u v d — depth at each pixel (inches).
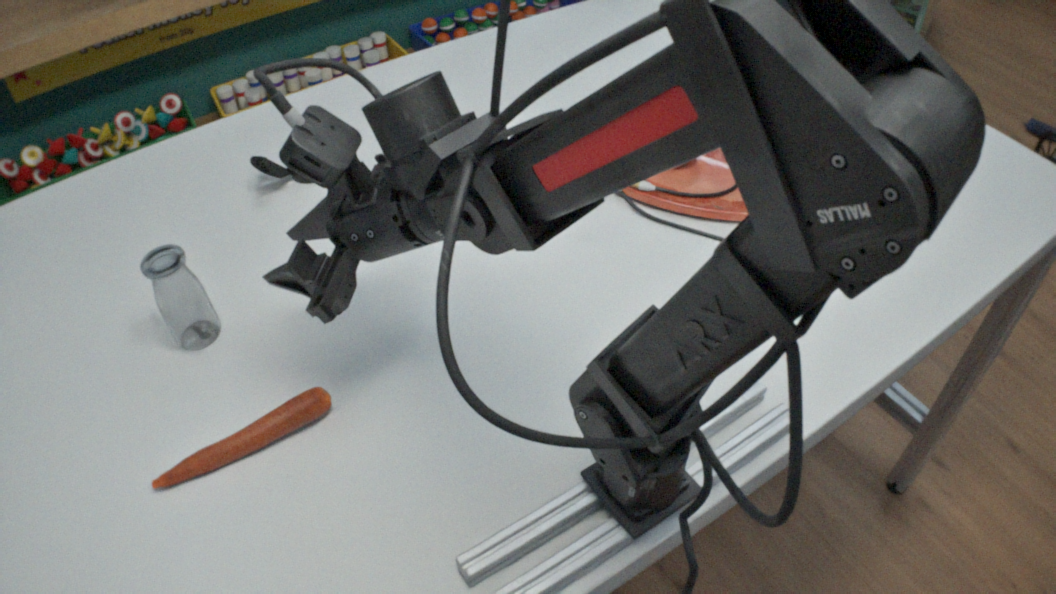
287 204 34.11
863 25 11.34
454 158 18.96
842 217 9.93
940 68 10.56
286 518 22.39
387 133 18.98
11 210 34.87
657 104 12.16
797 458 13.26
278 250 31.73
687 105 11.72
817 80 9.25
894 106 9.78
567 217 18.05
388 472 23.59
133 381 26.50
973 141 10.17
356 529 22.11
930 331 27.19
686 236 31.61
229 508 22.63
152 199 34.89
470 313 28.68
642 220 32.47
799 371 12.70
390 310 28.91
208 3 41.26
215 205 34.29
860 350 26.67
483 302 29.09
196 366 27.01
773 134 10.03
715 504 22.46
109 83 45.76
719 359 14.59
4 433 24.67
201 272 30.85
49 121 44.78
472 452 24.09
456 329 28.09
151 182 35.96
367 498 22.90
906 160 9.15
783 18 9.64
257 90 48.38
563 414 25.11
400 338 27.83
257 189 35.08
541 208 16.12
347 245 21.33
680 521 20.39
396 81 42.31
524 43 45.33
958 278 29.25
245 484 23.28
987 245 30.71
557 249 31.23
